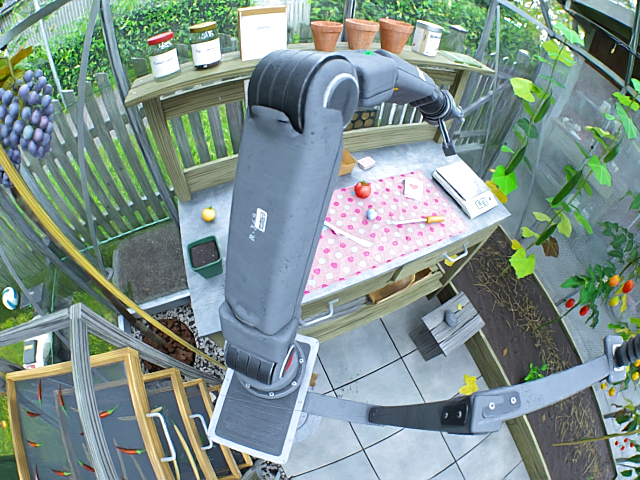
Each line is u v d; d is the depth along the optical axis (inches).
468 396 6.57
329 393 50.87
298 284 10.14
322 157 7.39
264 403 16.75
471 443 43.24
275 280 9.12
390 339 58.60
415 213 35.38
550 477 28.72
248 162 8.23
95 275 13.03
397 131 41.87
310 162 7.21
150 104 21.60
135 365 15.58
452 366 54.80
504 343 51.98
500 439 42.80
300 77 6.02
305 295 27.76
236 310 10.64
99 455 6.81
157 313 57.04
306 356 19.11
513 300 58.77
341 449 43.71
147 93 17.36
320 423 46.92
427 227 34.11
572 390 5.94
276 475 35.86
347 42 26.71
